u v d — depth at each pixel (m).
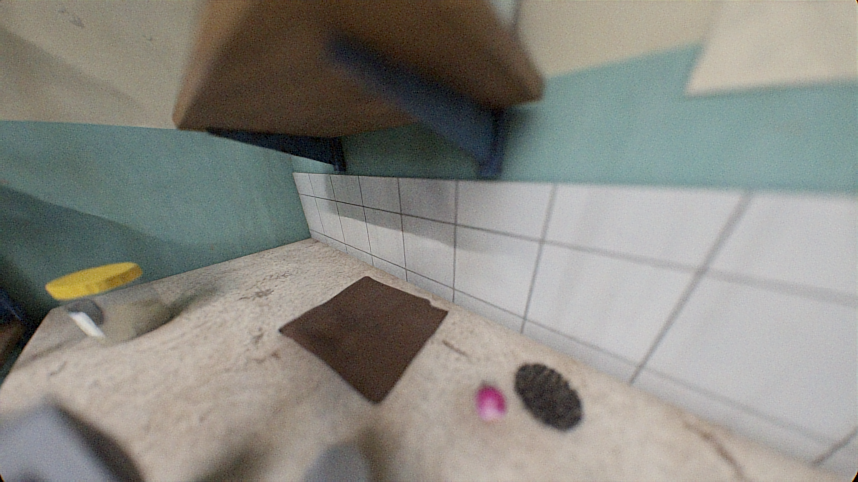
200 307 0.445
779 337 0.183
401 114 0.264
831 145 0.145
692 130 0.183
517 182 0.289
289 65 0.130
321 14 0.086
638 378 0.267
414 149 0.382
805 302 0.168
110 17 0.427
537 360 0.313
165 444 0.225
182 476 0.202
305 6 0.081
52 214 0.426
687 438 0.222
